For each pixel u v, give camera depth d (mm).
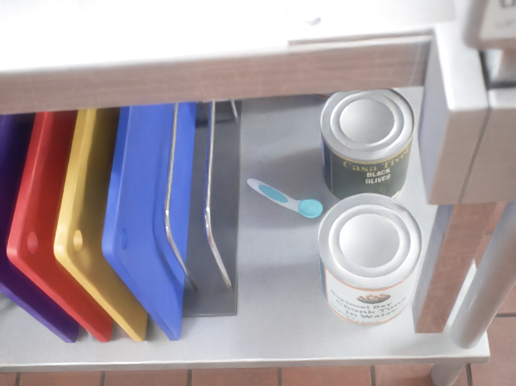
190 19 317
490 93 261
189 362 901
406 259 786
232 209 1000
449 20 291
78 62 315
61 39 321
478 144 282
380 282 776
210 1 322
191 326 924
